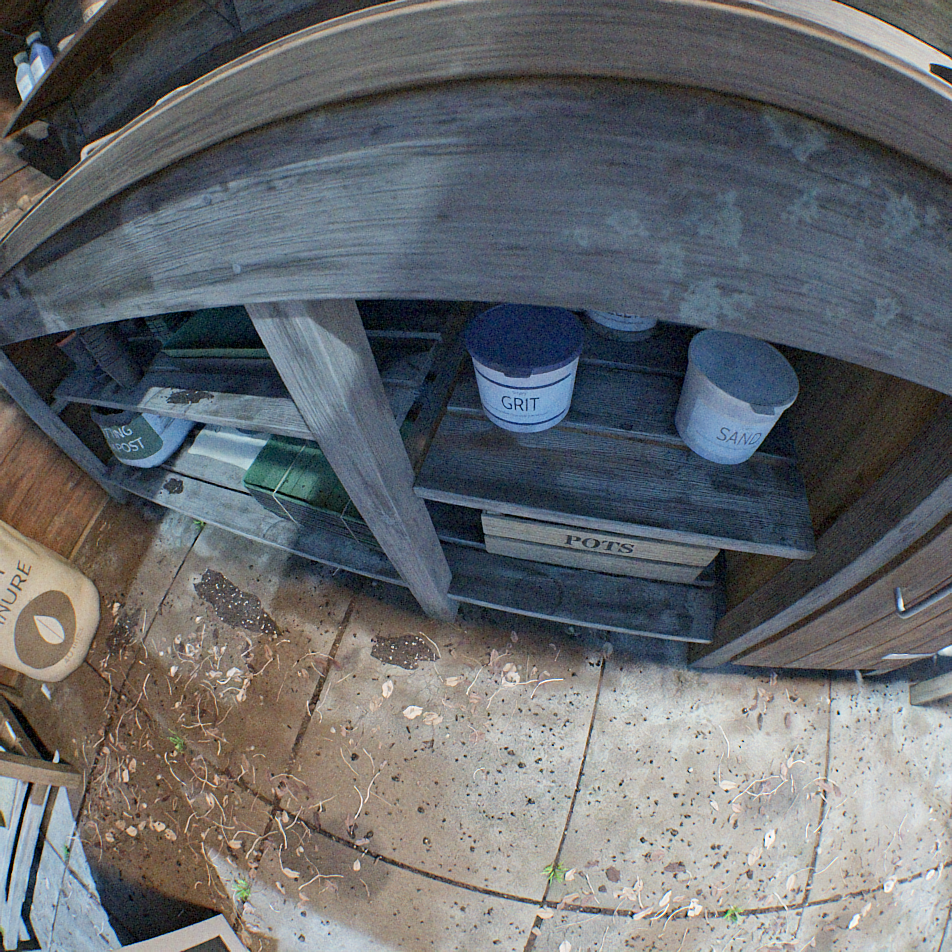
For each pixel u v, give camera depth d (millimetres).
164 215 193
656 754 618
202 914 427
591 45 86
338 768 668
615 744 646
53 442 938
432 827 586
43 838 445
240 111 124
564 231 160
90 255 231
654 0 66
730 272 147
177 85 522
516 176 146
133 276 243
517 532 678
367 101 129
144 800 589
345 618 878
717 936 344
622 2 70
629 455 484
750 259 138
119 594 950
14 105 425
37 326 350
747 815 493
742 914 361
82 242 220
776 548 382
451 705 735
